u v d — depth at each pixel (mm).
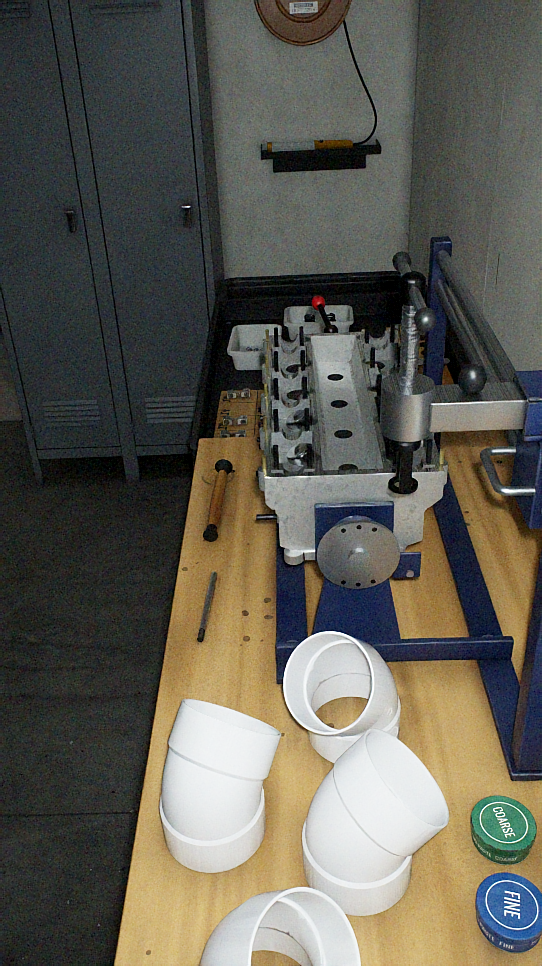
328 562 1014
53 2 2427
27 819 2009
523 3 1629
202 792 852
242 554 1363
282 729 1051
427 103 2725
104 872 1883
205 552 1372
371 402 1205
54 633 2562
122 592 2714
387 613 1079
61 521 3077
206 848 869
